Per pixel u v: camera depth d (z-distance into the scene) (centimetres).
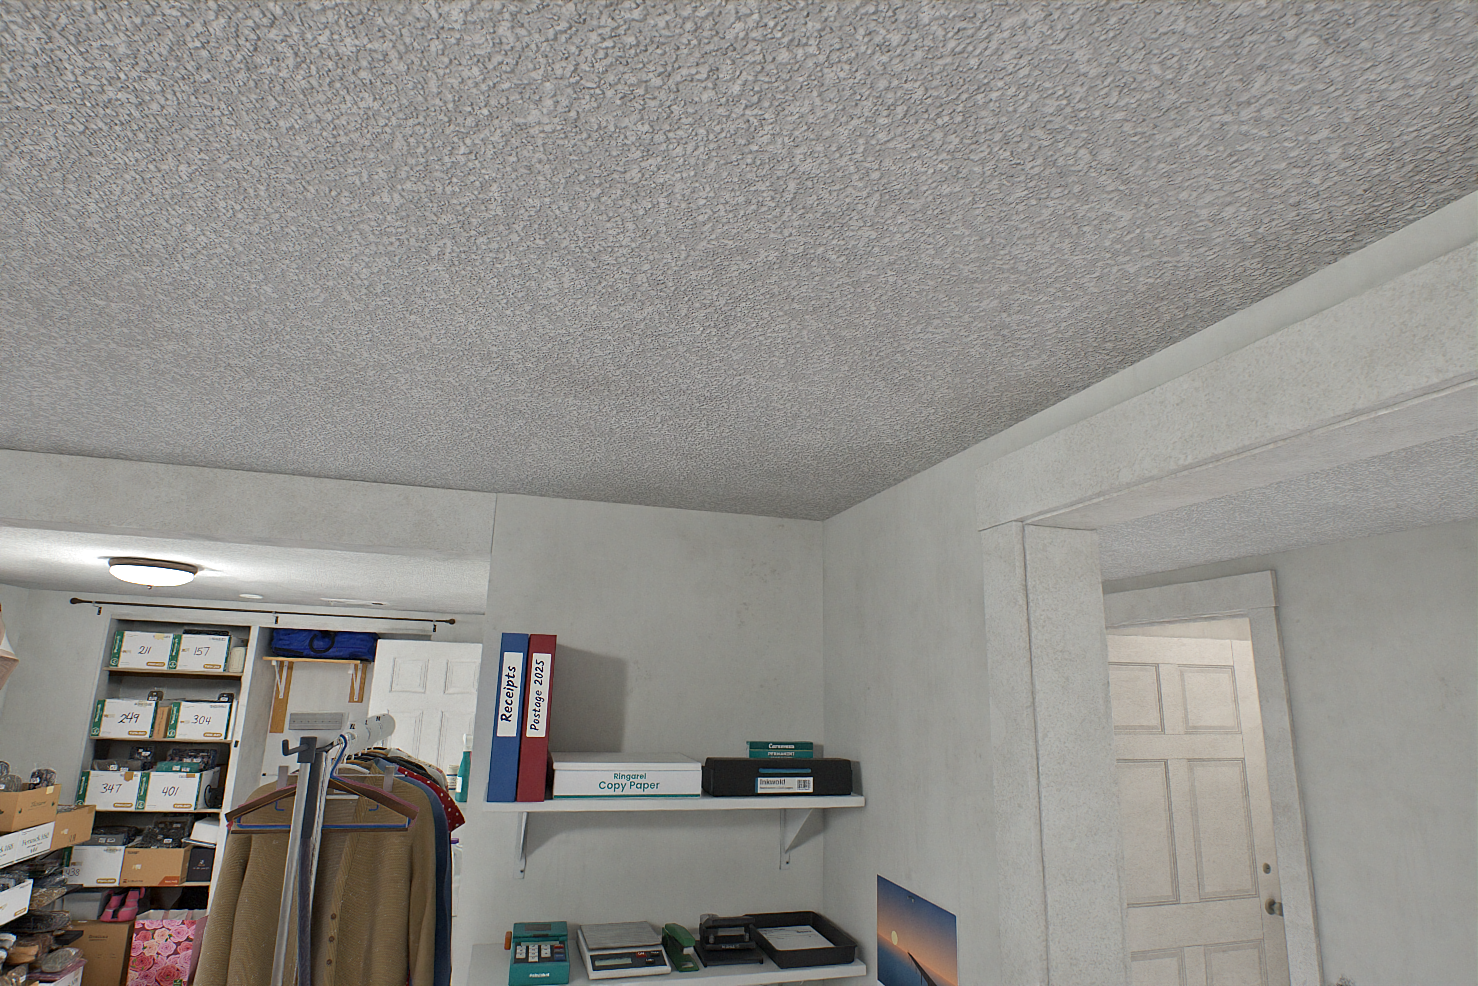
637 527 176.4
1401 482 141.3
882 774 147.7
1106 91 51.3
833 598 178.8
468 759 286.5
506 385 107.2
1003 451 119.4
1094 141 56.1
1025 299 79.5
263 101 54.2
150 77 51.9
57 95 53.5
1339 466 132.7
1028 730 105.5
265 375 105.6
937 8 45.4
